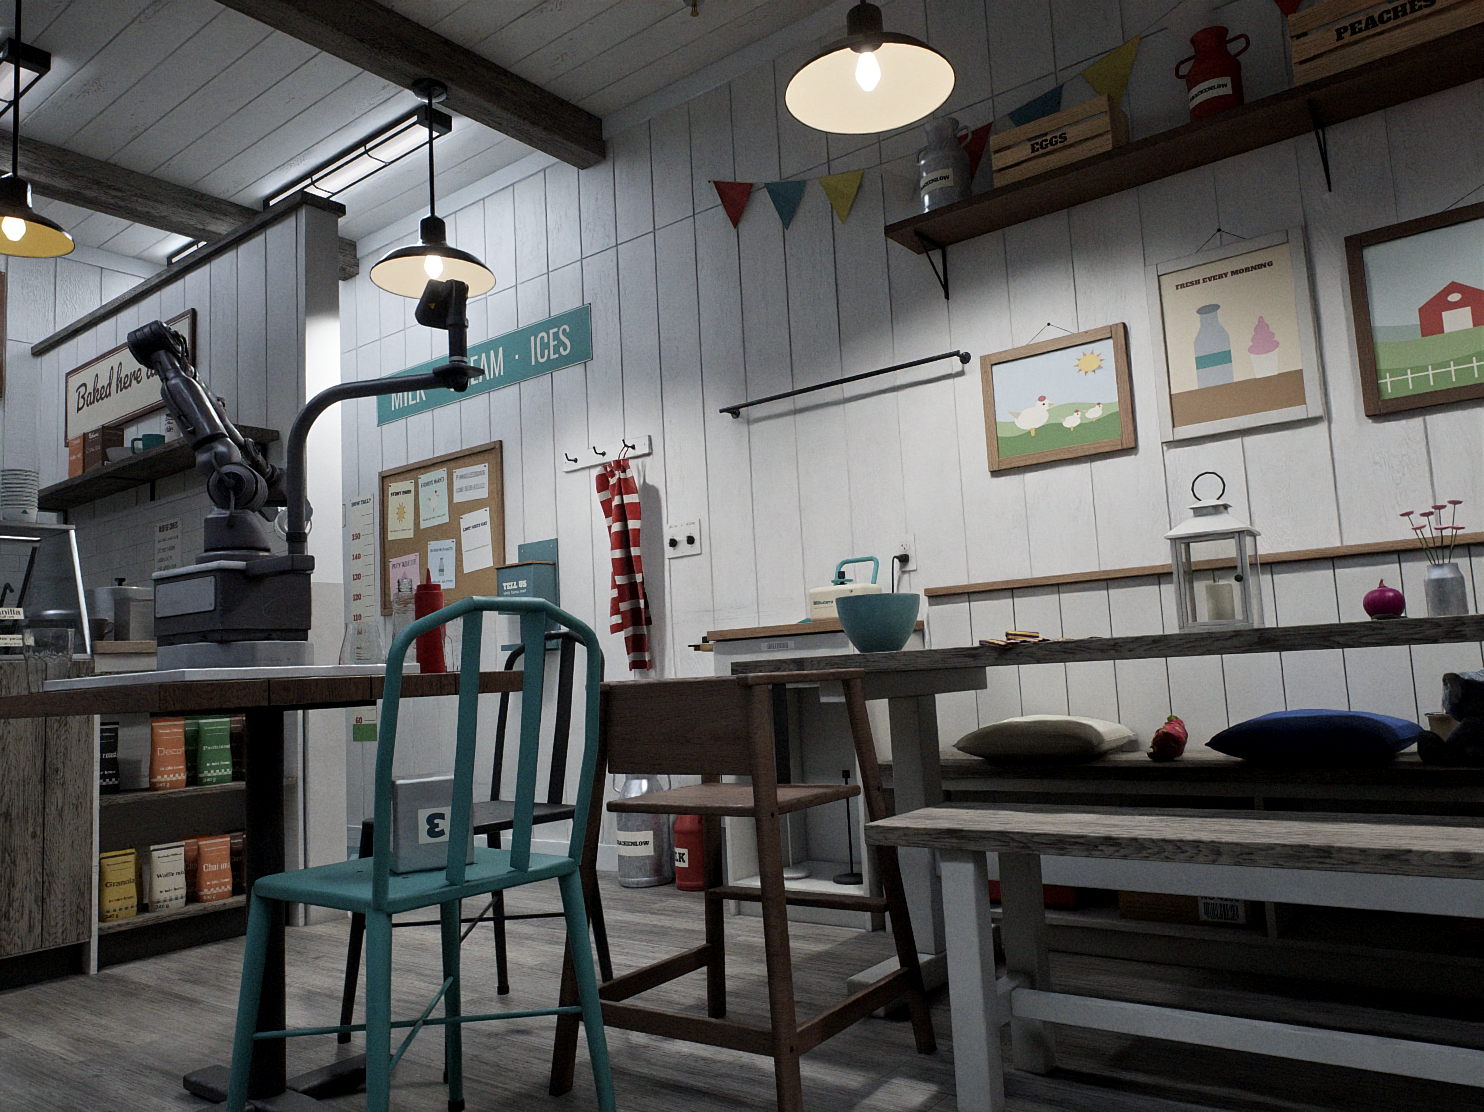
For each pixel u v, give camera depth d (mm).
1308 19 2615
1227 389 2864
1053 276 3188
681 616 4008
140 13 3580
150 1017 2513
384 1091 1347
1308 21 2614
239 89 4048
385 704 1380
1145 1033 1683
